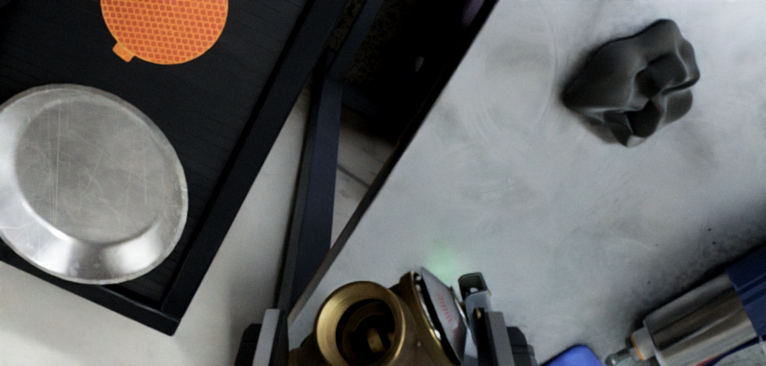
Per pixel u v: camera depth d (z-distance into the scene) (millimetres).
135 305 537
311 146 902
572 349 494
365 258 488
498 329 224
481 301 230
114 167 474
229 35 412
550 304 480
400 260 483
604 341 488
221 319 670
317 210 767
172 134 458
